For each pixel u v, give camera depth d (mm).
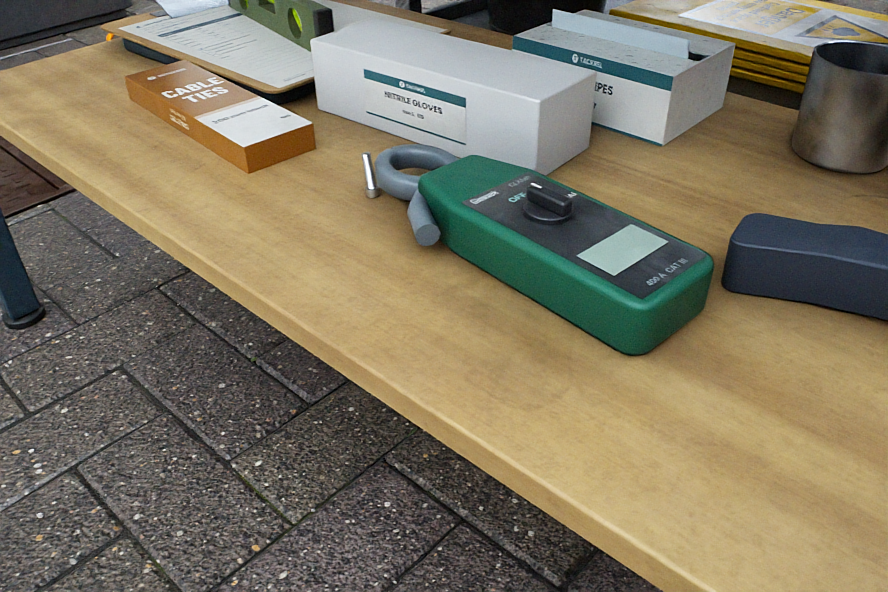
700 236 449
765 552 270
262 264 431
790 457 306
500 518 611
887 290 365
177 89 606
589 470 303
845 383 342
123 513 617
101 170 536
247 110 565
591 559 582
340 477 650
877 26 985
